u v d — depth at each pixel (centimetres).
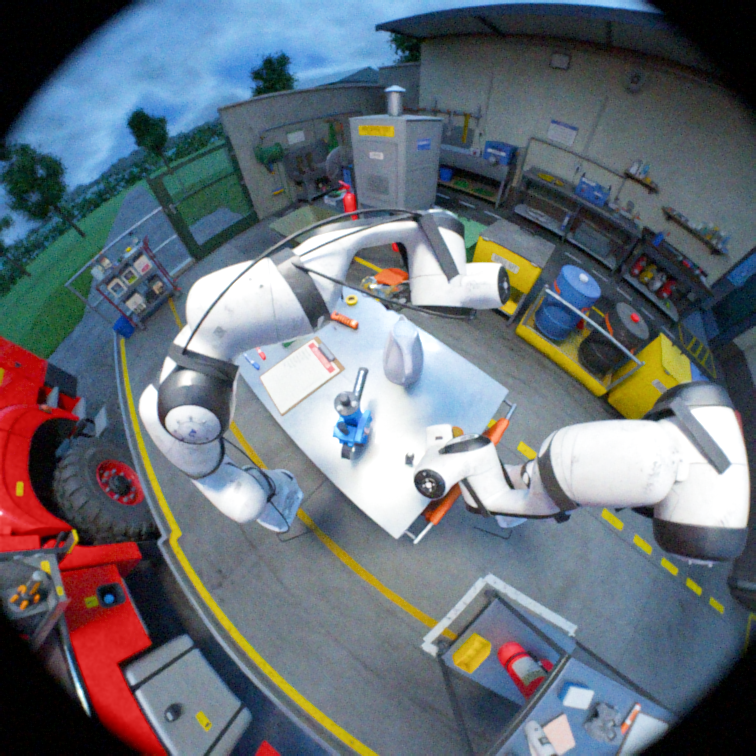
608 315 137.5
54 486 70.2
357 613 104.5
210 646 103.3
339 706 66.6
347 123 299.4
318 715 61.6
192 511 130.2
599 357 151.7
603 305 227.6
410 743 51.3
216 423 22.5
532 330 203.3
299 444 81.4
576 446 21.9
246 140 214.8
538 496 26.9
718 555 7.0
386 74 246.7
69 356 279.8
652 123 103.3
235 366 24.1
